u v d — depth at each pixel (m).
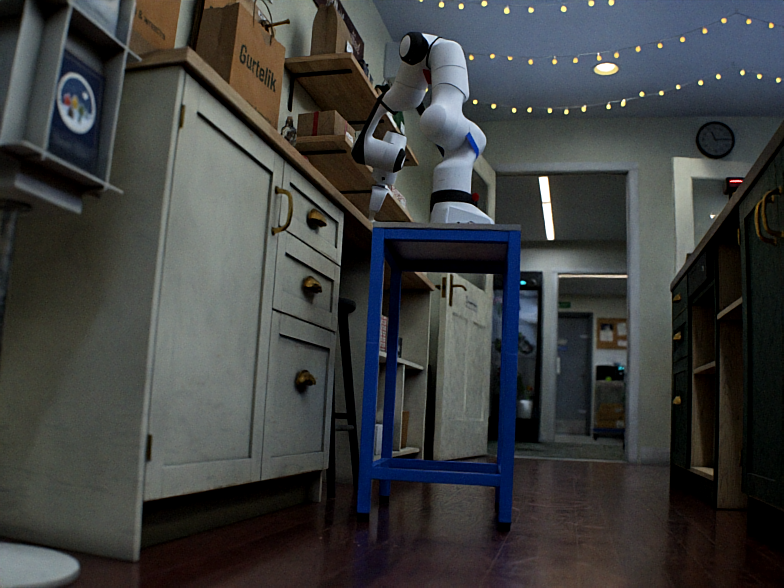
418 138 4.895
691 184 4.565
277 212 1.693
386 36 4.034
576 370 12.306
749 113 4.725
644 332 4.758
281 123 2.609
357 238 2.525
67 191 1.058
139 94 1.266
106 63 1.124
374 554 1.348
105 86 1.117
